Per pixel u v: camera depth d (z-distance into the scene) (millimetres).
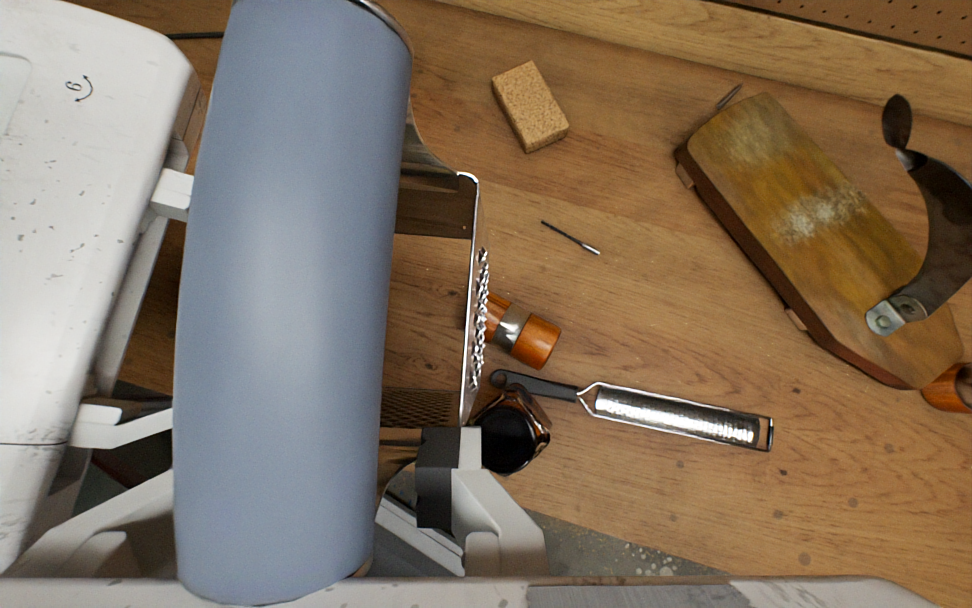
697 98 584
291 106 52
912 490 487
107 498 676
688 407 503
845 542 478
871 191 555
